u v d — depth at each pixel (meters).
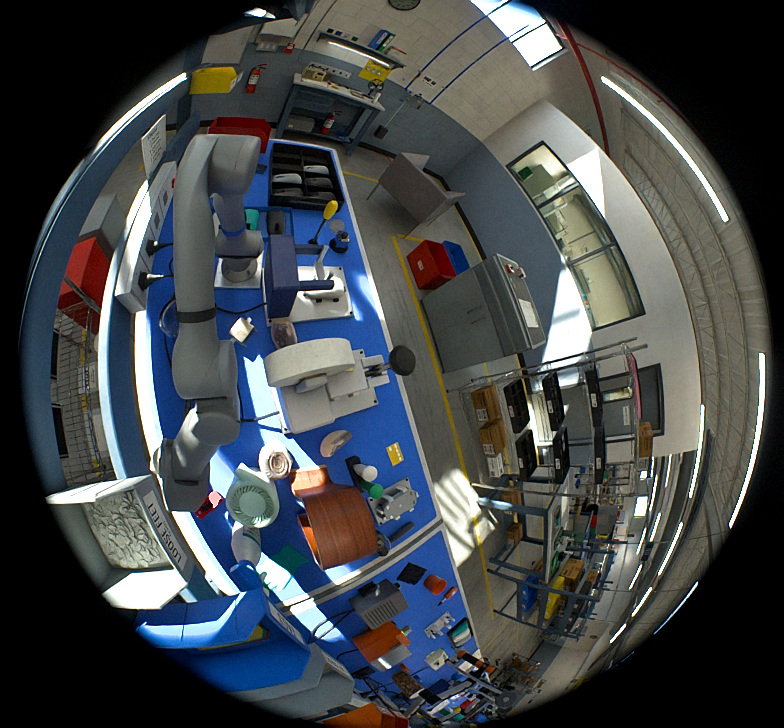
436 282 2.101
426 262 2.003
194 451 0.196
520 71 0.913
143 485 0.084
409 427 0.680
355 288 0.688
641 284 1.477
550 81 0.908
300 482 0.436
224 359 0.180
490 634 1.550
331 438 0.465
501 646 1.579
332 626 0.322
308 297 0.576
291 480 0.431
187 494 0.201
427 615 0.491
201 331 0.152
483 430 1.874
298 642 0.085
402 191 1.827
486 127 2.175
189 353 0.151
